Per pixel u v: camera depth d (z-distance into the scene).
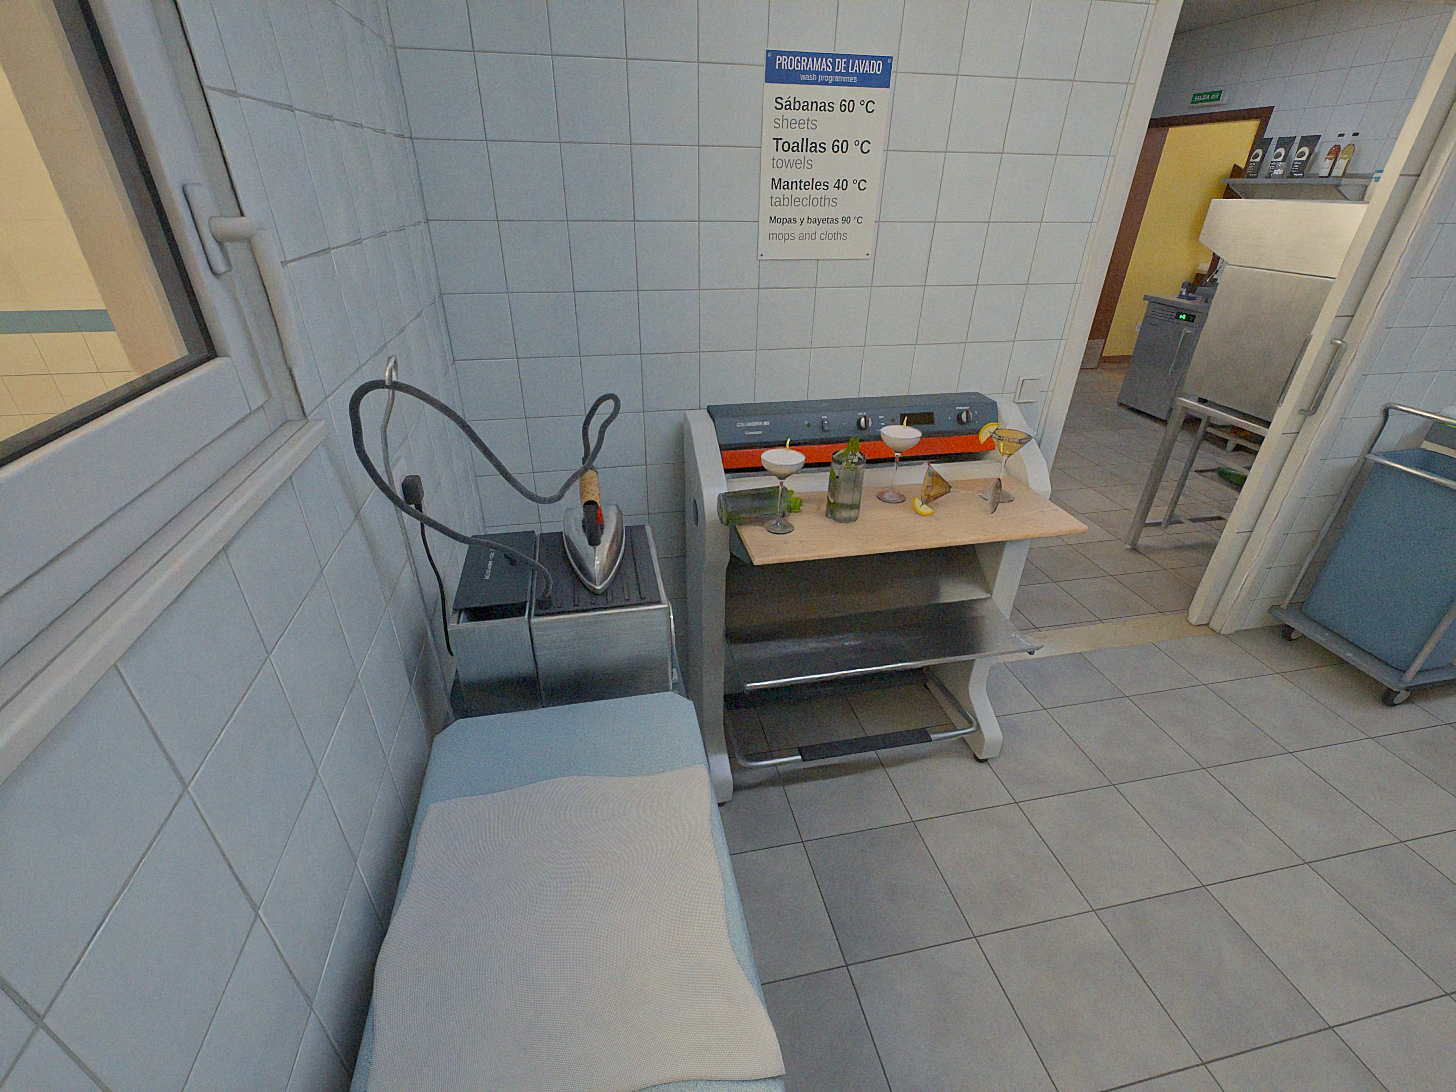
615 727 0.959
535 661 1.017
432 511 1.236
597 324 1.597
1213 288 4.606
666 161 1.459
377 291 1.020
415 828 0.810
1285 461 2.367
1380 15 3.941
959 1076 1.337
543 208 1.454
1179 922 1.623
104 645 0.381
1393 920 1.635
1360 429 2.292
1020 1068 1.351
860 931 1.594
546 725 0.961
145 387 0.499
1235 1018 1.437
